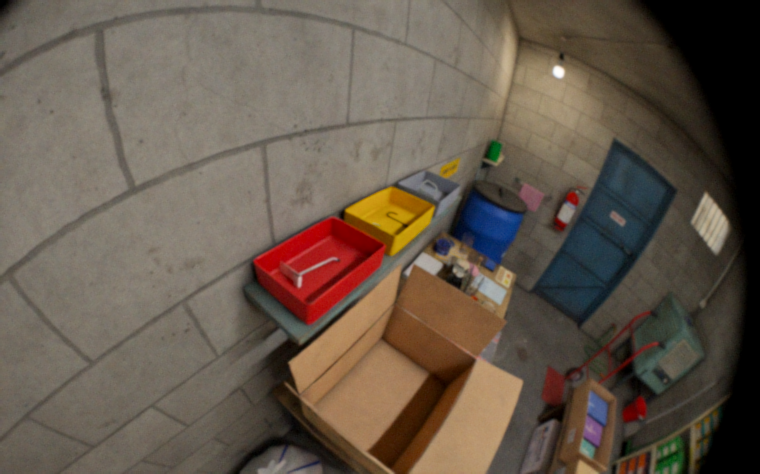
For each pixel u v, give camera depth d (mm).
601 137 1089
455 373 812
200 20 166
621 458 800
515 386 592
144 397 403
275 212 451
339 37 308
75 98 124
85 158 171
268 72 278
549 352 1847
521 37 1096
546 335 1996
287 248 508
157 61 169
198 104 241
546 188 1783
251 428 945
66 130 136
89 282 238
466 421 551
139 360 360
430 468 472
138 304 318
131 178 229
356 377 912
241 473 976
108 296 271
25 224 138
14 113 73
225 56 222
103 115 162
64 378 237
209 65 216
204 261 385
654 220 941
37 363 190
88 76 121
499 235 1485
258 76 272
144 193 253
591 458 698
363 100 445
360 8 285
